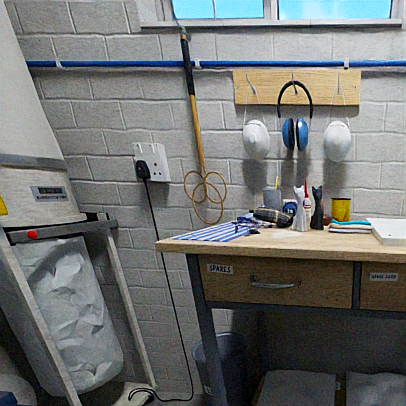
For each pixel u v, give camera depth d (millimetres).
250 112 981
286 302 664
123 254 1243
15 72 815
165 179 1062
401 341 1304
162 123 1018
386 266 609
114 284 1309
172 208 1141
